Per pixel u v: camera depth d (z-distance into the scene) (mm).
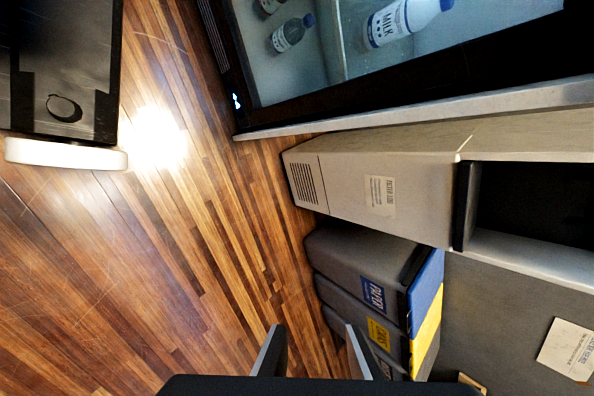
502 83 293
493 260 497
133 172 638
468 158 446
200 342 868
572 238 467
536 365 886
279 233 1063
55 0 376
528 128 470
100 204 599
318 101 473
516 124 511
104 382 670
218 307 898
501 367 1014
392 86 345
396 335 884
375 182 645
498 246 524
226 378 62
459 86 384
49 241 545
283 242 1091
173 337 792
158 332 754
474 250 532
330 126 436
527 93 221
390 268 824
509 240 532
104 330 649
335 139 909
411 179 556
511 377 998
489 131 516
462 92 313
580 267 429
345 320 1259
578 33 202
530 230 515
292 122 648
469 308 1003
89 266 604
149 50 619
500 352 983
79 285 596
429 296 858
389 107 375
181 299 790
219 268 874
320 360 1504
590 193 420
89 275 607
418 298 753
